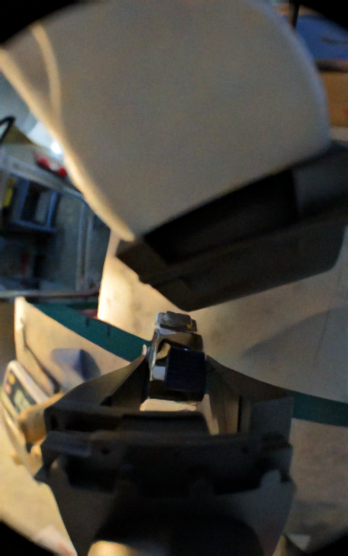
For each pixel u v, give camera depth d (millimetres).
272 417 56
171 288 62
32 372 452
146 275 55
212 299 69
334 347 142
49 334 384
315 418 187
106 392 63
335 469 127
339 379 136
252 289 64
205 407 207
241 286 61
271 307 171
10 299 875
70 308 618
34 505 270
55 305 606
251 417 56
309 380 150
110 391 65
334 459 131
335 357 141
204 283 61
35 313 426
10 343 817
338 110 499
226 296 67
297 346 158
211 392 105
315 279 153
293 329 161
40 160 1548
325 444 140
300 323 158
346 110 479
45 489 345
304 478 142
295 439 156
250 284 61
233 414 68
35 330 427
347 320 138
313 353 150
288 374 160
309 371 151
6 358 790
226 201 50
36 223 1780
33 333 435
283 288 167
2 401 389
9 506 221
